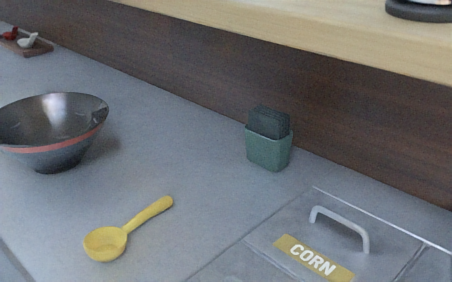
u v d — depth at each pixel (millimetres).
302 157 722
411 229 564
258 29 515
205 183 658
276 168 674
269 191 638
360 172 682
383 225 567
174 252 531
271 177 670
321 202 610
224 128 817
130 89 990
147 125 831
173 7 612
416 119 585
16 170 697
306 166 697
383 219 582
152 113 878
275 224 569
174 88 962
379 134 633
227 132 802
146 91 979
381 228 562
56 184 661
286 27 485
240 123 834
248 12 517
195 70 884
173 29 887
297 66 694
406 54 400
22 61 1170
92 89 992
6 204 619
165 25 901
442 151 575
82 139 636
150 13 923
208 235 556
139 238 554
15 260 542
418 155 601
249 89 791
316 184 653
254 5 510
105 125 833
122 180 668
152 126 827
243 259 515
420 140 591
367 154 660
